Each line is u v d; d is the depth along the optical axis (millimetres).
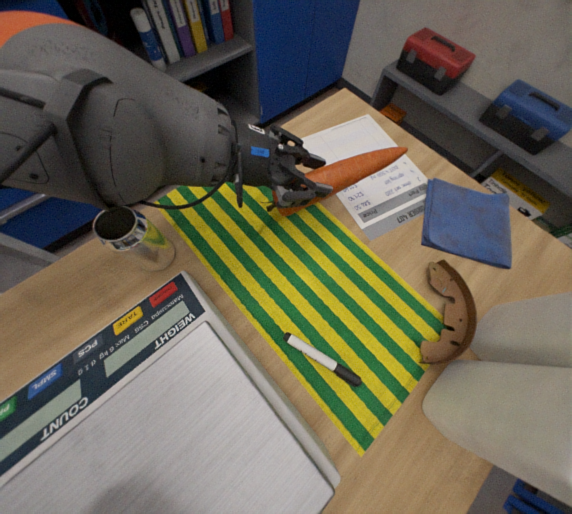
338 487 290
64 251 1323
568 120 1023
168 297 311
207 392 232
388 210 447
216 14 1125
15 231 1066
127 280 373
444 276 383
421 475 298
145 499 200
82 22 1053
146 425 219
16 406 260
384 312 373
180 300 302
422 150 513
